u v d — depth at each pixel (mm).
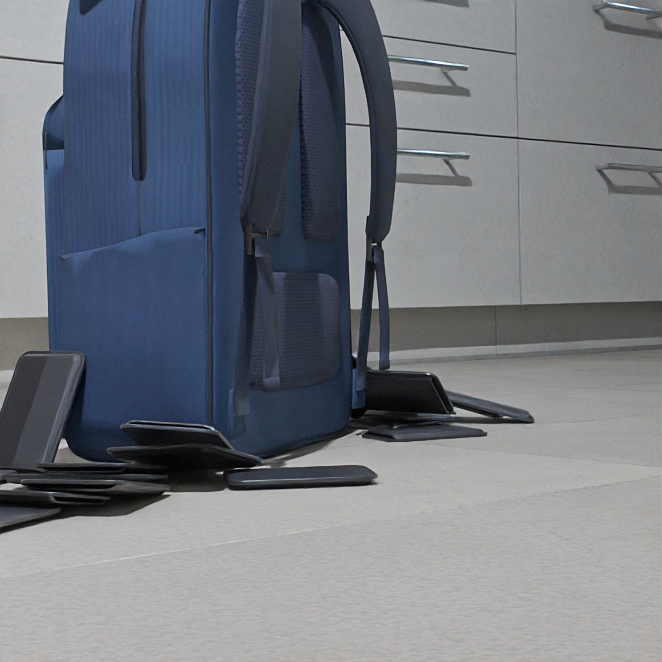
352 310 2433
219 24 984
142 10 990
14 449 979
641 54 2822
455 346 2590
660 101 2862
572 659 463
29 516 761
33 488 800
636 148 2839
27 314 1971
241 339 972
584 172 2715
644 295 2833
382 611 539
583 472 946
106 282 991
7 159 1951
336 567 629
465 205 2513
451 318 2583
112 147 992
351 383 1246
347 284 1237
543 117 2641
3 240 1948
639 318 2926
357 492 871
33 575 624
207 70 969
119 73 988
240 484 886
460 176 2505
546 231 2648
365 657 471
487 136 2633
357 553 663
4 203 1948
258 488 894
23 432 982
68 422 1008
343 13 1143
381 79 1188
